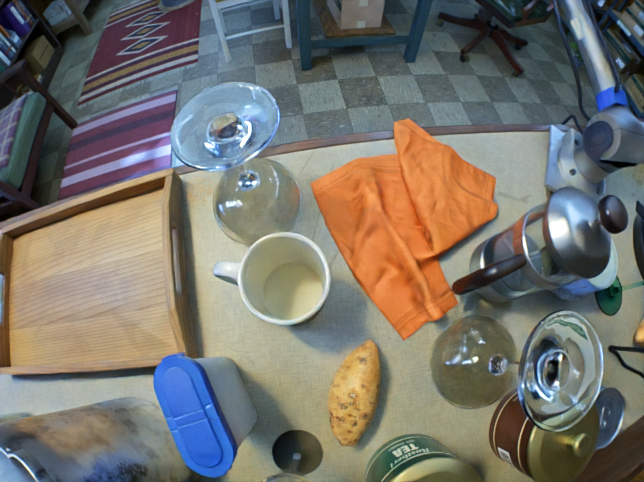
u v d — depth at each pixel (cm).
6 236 34.9
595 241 18.2
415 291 33.0
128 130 150.6
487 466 28.5
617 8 146.5
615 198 16.1
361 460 29.5
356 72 160.1
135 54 172.2
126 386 31.6
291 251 31.4
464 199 36.0
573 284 27.9
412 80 158.8
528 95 159.4
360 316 34.3
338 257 36.3
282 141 145.9
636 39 122.9
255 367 32.7
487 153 40.7
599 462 24.4
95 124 153.7
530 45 177.3
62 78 172.3
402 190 38.5
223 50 168.3
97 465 15.4
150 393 31.5
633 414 28.3
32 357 31.1
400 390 31.8
